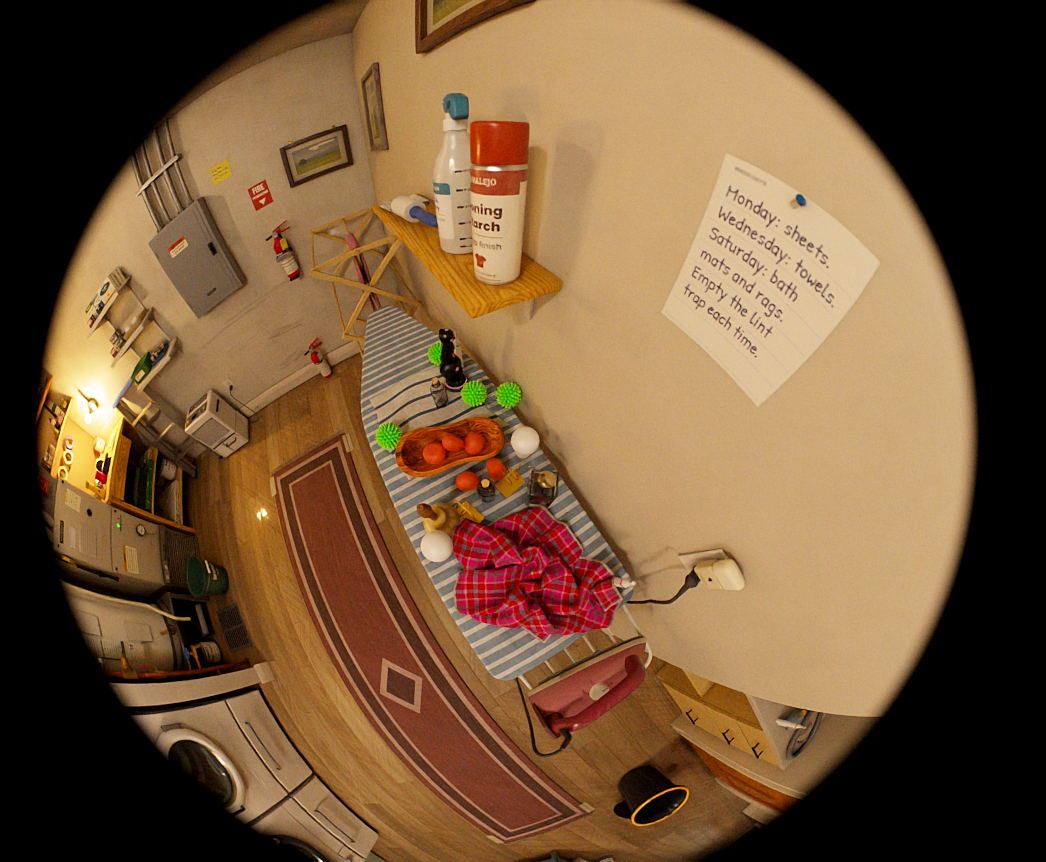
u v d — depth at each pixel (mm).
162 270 476
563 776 699
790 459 171
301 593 1140
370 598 1184
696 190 134
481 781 679
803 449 155
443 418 695
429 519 522
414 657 1058
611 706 302
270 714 652
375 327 855
